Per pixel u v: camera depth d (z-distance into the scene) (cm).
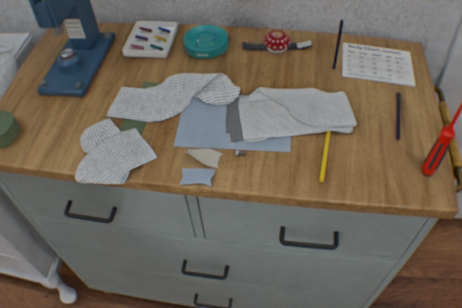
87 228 92.3
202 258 94.7
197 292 115.8
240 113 74.9
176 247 92.0
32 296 141.5
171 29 93.0
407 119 73.3
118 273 114.3
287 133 72.2
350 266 86.8
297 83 80.3
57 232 98.0
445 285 135.1
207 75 80.4
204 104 78.0
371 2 84.8
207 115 76.3
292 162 68.8
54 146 73.8
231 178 67.5
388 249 78.3
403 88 78.3
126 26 95.6
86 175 67.9
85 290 142.9
